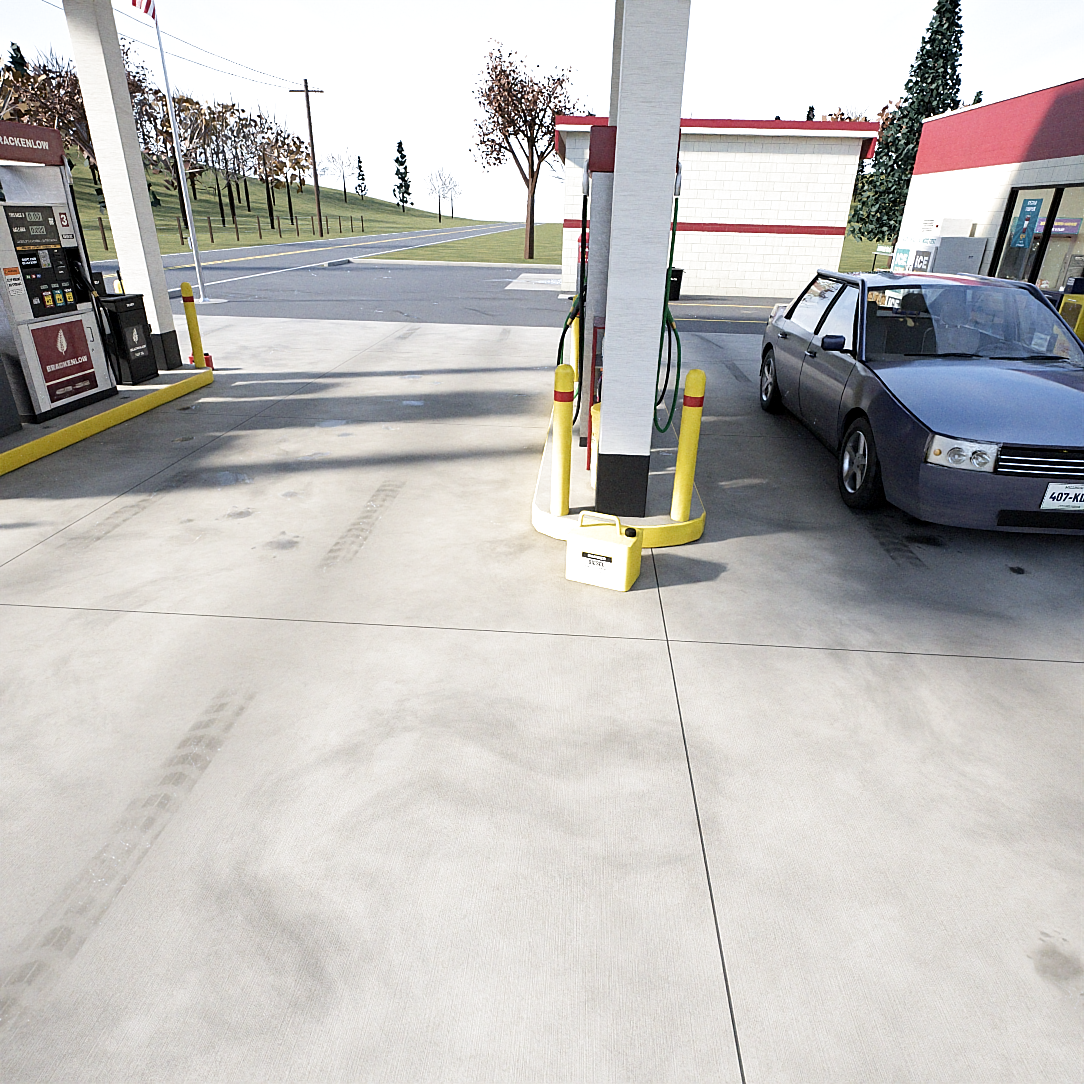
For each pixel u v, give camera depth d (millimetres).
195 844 2226
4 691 2895
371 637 3326
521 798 2434
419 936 1963
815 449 6230
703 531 4543
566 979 1863
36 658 3108
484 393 7845
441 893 2088
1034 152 11166
